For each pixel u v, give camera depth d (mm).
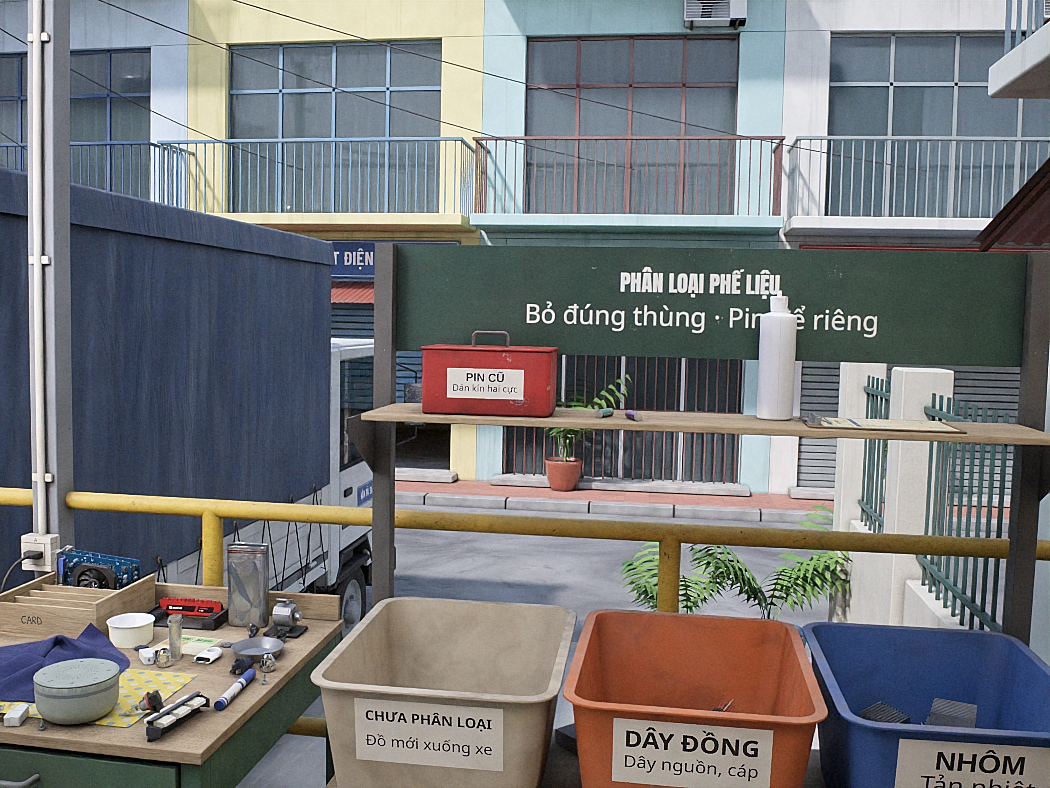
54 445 1992
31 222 1964
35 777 1357
